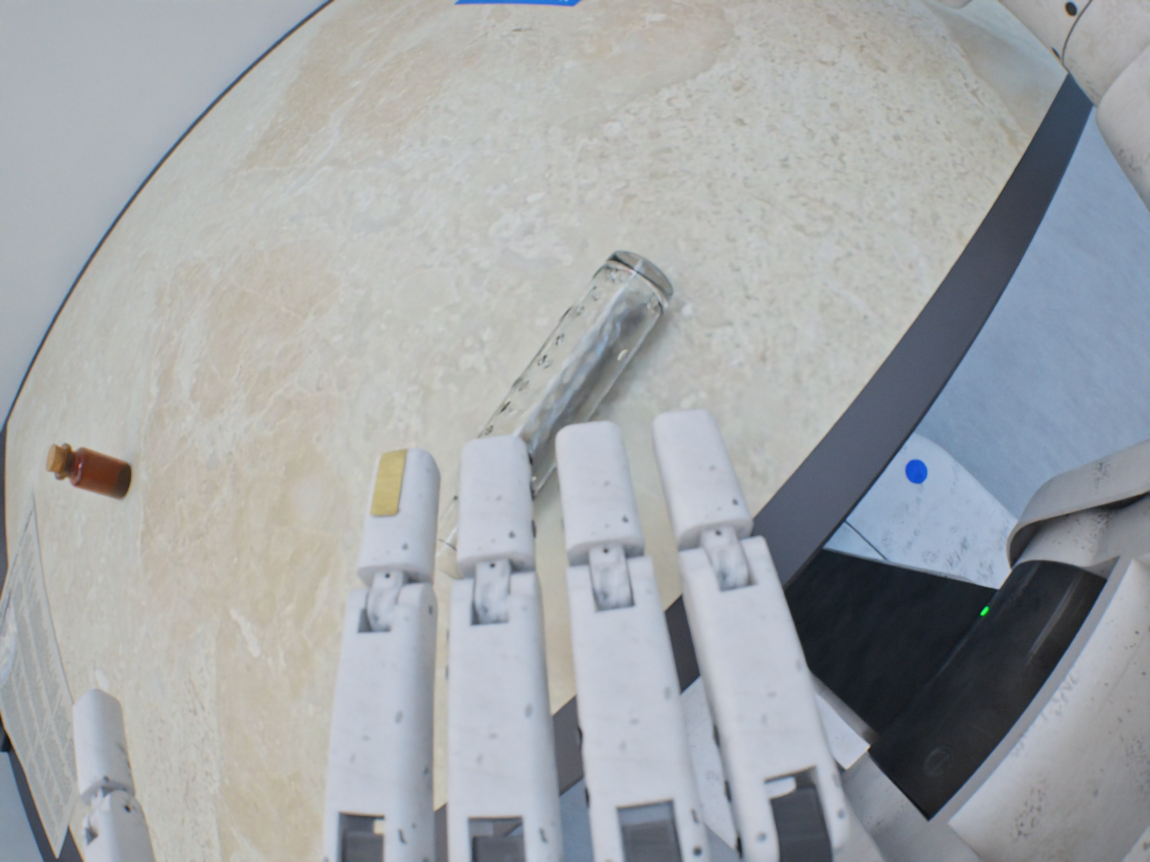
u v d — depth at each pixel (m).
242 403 0.226
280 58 0.390
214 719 0.181
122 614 0.219
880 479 0.530
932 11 0.188
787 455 0.151
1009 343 0.852
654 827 0.056
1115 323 0.770
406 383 0.197
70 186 0.348
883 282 0.156
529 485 0.103
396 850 0.054
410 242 0.222
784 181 0.178
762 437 0.154
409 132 0.253
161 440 0.244
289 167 0.286
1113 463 0.134
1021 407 0.813
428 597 0.088
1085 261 0.826
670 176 0.193
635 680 0.070
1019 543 0.222
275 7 0.390
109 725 0.077
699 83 0.206
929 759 0.147
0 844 0.183
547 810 0.059
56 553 0.266
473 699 0.070
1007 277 0.144
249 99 0.373
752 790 0.057
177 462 0.233
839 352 0.155
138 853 0.056
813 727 0.061
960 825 0.102
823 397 0.152
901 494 0.518
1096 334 0.784
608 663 0.072
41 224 0.342
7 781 0.245
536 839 0.055
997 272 0.145
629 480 0.098
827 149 0.178
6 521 0.332
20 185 0.293
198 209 0.321
